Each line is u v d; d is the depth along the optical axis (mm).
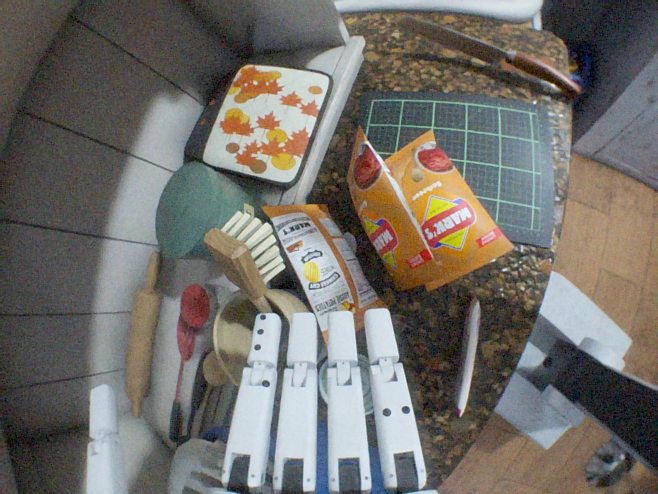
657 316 564
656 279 591
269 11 287
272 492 158
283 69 316
